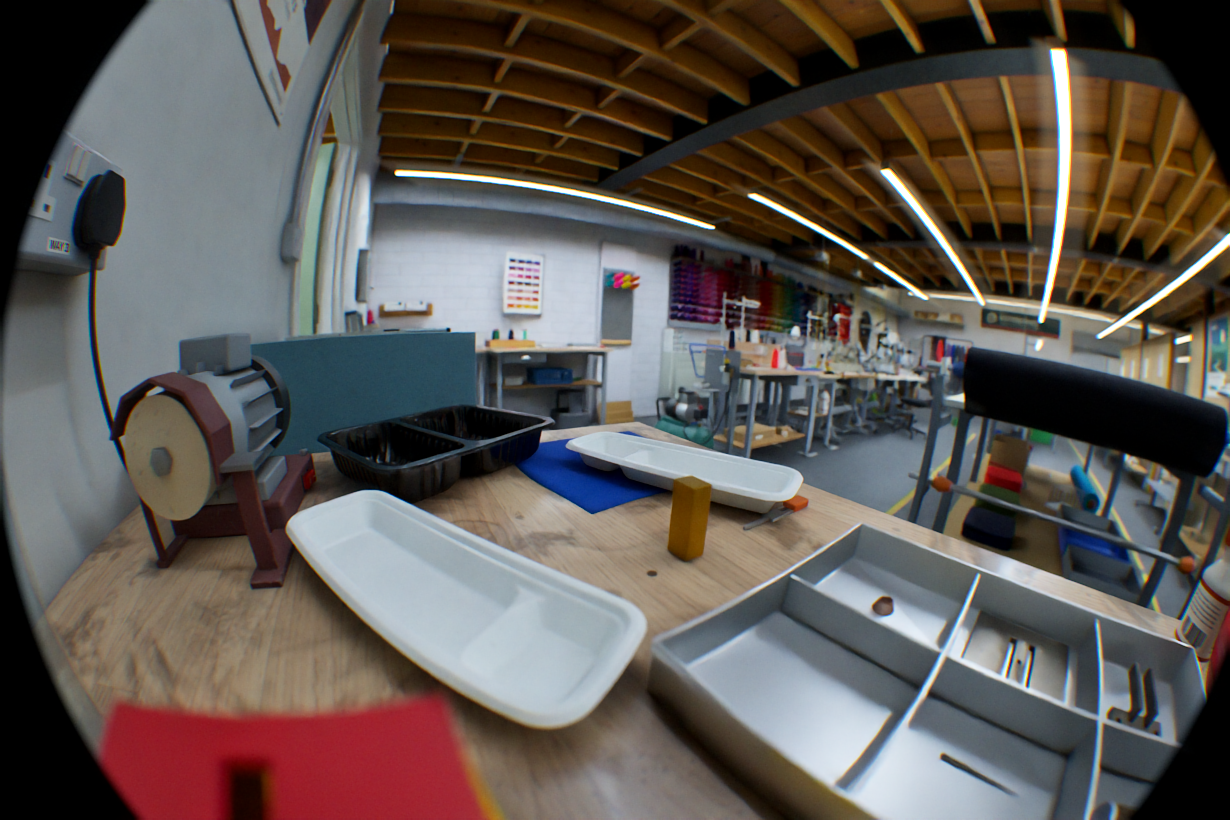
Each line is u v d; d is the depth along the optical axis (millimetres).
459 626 163
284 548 182
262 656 102
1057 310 4708
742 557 249
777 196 3628
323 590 163
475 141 2306
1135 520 1325
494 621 154
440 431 463
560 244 3819
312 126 580
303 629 130
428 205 2984
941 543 245
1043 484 1883
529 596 175
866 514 309
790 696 127
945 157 1739
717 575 228
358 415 448
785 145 2522
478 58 1503
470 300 3444
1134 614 81
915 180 2467
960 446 1217
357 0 471
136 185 95
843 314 7027
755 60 1517
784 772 78
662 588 214
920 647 118
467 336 517
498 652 146
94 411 94
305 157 601
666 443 425
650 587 215
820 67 1415
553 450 465
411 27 1014
